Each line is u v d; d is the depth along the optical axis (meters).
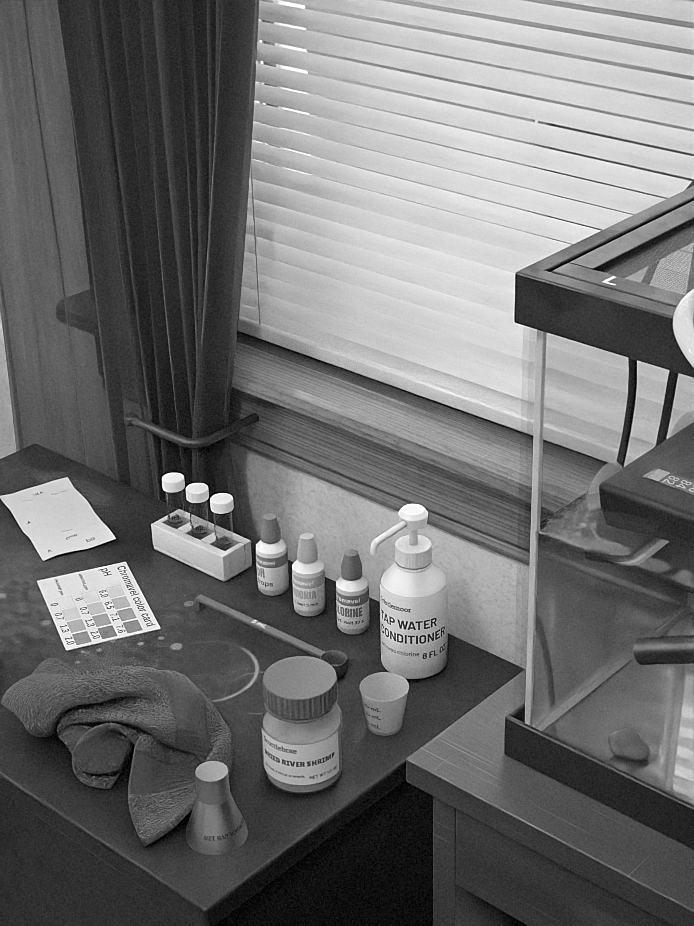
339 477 1.706
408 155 1.511
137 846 1.279
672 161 1.332
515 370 1.520
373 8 1.482
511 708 1.076
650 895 0.928
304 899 1.329
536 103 1.409
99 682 1.375
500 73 1.421
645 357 0.843
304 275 1.681
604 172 1.379
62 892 1.387
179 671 1.484
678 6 1.278
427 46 1.450
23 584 1.620
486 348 1.552
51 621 1.561
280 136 1.626
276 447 1.752
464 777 1.015
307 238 1.658
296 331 1.713
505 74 1.418
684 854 0.949
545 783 1.008
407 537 1.437
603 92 1.360
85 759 1.336
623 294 0.849
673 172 1.324
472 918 1.100
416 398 1.623
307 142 1.605
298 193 1.652
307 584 1.538
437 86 1.470
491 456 1.513
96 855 1.298
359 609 1.515
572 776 0.998
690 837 0.949
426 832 1.445
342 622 1.524
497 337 1.533
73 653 1.513
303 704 1.286
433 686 1.454
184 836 1.288
